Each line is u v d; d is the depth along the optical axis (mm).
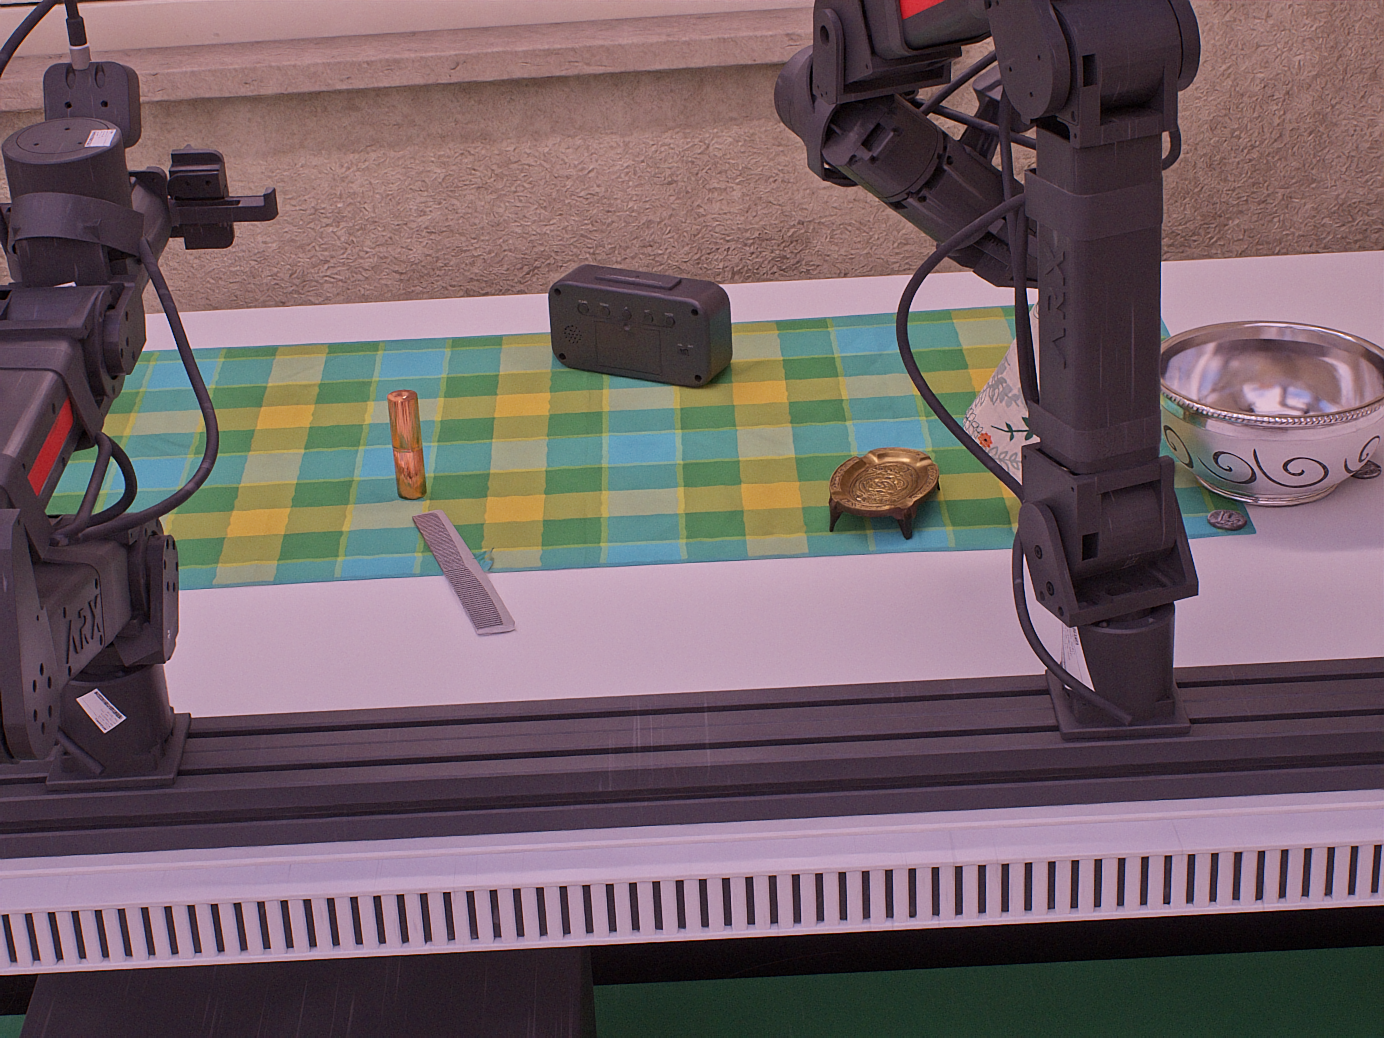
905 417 2013
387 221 2320
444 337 2189
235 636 1766
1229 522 1833
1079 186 1420
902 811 1543
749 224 2339
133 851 1545
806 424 2011
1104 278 1443
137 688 1518
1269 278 2220
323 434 2035
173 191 1592
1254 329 1934
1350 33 2295
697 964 2671
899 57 1606
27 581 1253
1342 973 2481
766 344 2146
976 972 2508
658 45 2239
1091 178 1418
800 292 2240
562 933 1525
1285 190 2353
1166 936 2688
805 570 1810
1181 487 1891
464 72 2240
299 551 1867
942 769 1531
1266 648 1691
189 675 1724
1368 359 1893
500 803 1543
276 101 2269
